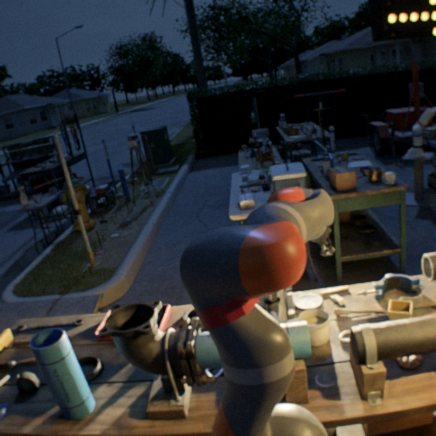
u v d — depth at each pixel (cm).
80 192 528.3
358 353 117.3
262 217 80.6
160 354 123.2
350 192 310.1
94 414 131.3
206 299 69.7
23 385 144.3
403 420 152.5
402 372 126.7
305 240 89.3
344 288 183.0
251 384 68.4
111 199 627.3
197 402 131.1
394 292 173.3
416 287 165.6
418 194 483.6
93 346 171.6
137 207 610.5
